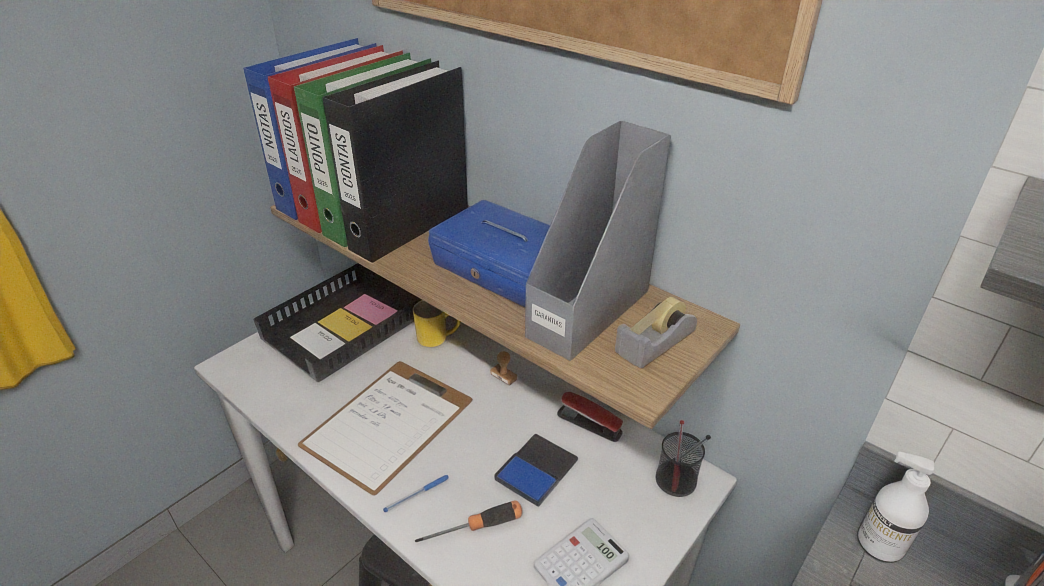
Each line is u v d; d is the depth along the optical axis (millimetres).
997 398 906
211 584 1904
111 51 1413
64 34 1332
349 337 1648
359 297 1786
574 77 1138
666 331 1066
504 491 1280
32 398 1561
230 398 1479
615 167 1128
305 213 1379
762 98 939
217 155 1697
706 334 1116
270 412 1446
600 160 1077
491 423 1425
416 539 1184
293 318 1707
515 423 1426
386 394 1489
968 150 799
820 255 989
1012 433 914
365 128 1149
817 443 1148
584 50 1072
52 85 1351
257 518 2090
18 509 1635
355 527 2068
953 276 874
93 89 1414
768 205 1008
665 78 1025
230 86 1653
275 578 1923
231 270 1862
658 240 1178
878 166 877
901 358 976
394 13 1361
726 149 1012
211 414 1999
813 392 1106
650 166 1020
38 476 1645
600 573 1123
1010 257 620
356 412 1443
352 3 1435
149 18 1446
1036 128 741
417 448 1362
